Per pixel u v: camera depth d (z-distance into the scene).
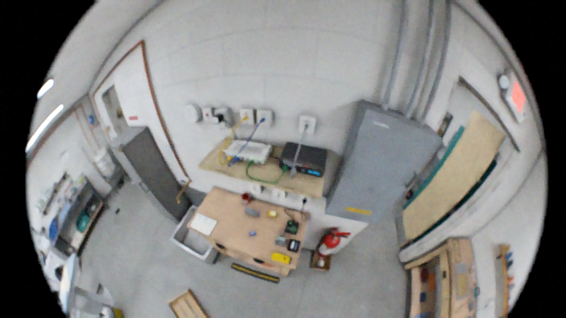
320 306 1.262
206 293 1.264
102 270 0.845
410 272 1.411
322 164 0.598
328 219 1.158
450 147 1.179
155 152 1.120
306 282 1.477
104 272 0.847
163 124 0.891
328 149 0.718
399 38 0.250
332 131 0.644
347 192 0.709
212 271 1.476
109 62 0.426
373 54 0.359
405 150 0.461
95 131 1.328
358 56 0.386
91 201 1.336
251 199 1.211
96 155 1.373
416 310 0.876
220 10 0.316
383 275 1.460
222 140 0.812
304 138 0.712
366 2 0.211
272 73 0.522
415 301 0.973
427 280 1.083
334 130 0.638
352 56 0.393
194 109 0.696
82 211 1.062
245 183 1.110
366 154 0.535
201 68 0.544
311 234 1.434
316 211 1.120
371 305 1.196
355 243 1.824
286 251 0.928
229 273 1.492
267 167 0.665
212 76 0.572
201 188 1.408
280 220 1.092
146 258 1.361
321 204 1.042
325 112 0.591
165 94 0.687
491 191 0.413
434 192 1.274
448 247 0.840
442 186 1.141
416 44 0.252
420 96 0.388
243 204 1.172
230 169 0.646
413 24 0.196
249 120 0.683
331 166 0.786
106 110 0.980
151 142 1.042
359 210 0.782
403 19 0.186
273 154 0.731
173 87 0.643
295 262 0.876
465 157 0.791
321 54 0.422
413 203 1.686
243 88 0.597
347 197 0.734
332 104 0.556
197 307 1.106
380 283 1.388
